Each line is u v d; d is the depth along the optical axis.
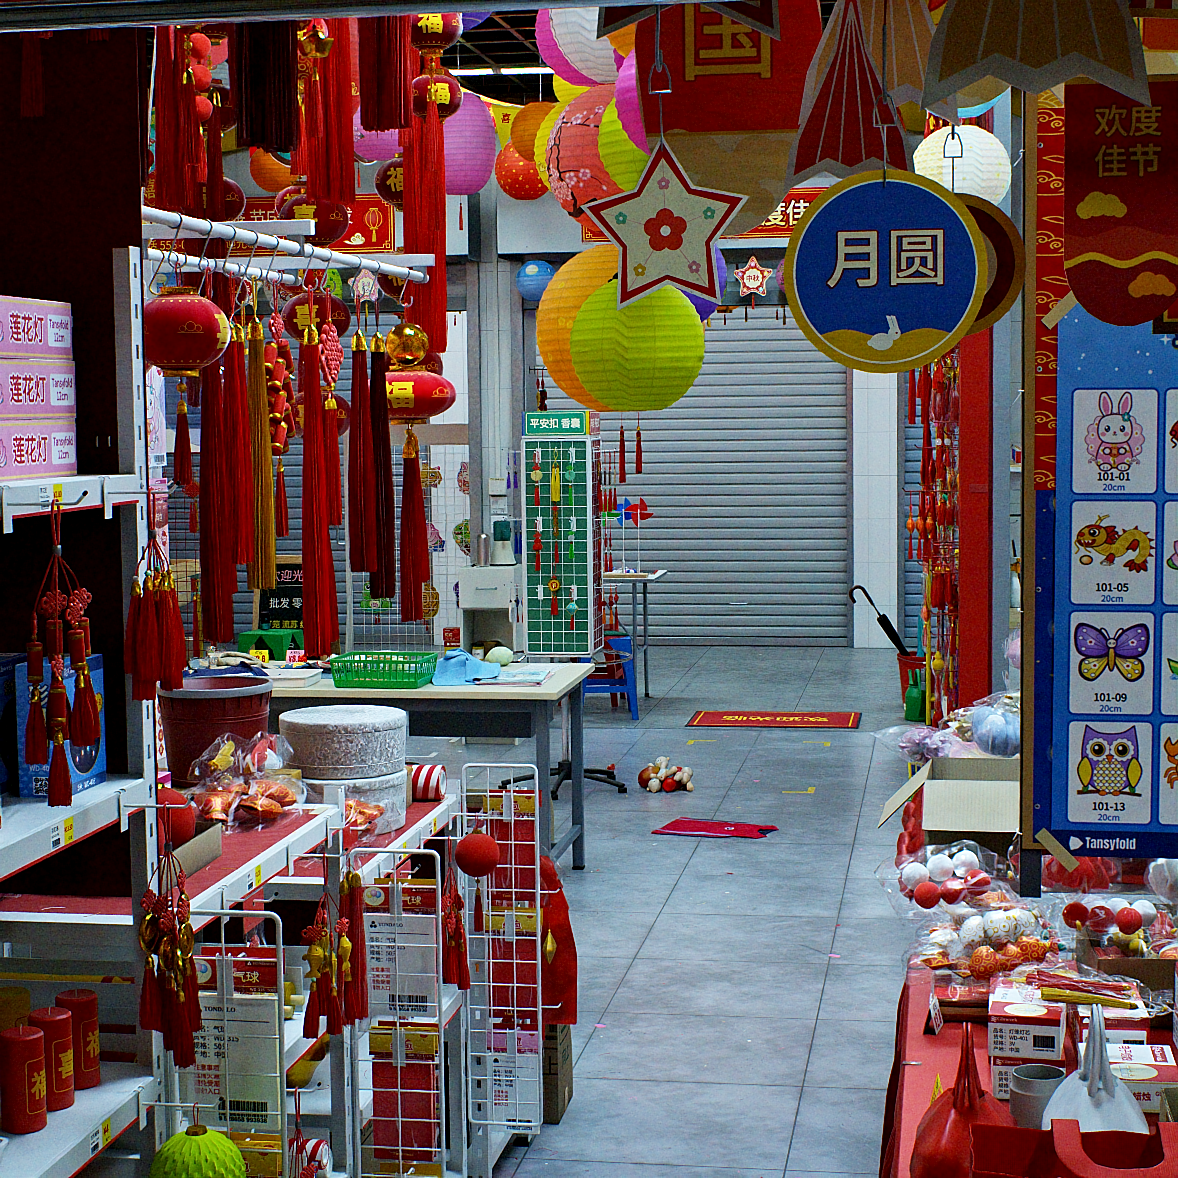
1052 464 2.931
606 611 15.384
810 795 9.436
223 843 3.278
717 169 2.296
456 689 7.309
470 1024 4.542
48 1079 2.584
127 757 2.735
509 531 10.901
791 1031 5.905
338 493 3.743
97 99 2.670
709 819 8.922
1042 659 2.955
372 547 3.923
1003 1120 2.560
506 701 7.284
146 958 2.584
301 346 5.204
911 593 15.031
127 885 2.749
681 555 15.262
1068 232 1.914
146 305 2.951
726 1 1.712
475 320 11.060
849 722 11.519
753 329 15.057
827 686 13.027
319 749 3.999
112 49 2.661
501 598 10.860
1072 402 2.918
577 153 5.173
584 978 6.476
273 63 3.239
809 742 10.899
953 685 8.211
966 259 1.793
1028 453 2.935
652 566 15.302
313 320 4.808
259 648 12.531
